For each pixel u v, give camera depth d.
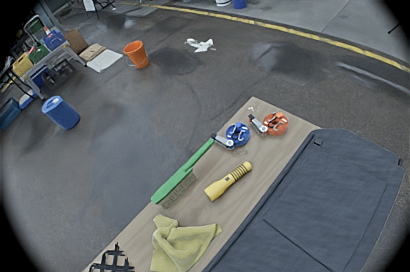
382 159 0.542
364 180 0.518
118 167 1.665
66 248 1.334
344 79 1.680
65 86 2.746
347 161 0.569
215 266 0.495
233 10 2.904
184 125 1.773
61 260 1.283
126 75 2.477
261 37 2.313
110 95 2.304
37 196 1.680
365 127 1.379
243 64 2.085
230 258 0.499
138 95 2.174
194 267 0.513
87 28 4.122
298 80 1.788
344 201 0.502
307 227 0.491
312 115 1.542
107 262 0.562
